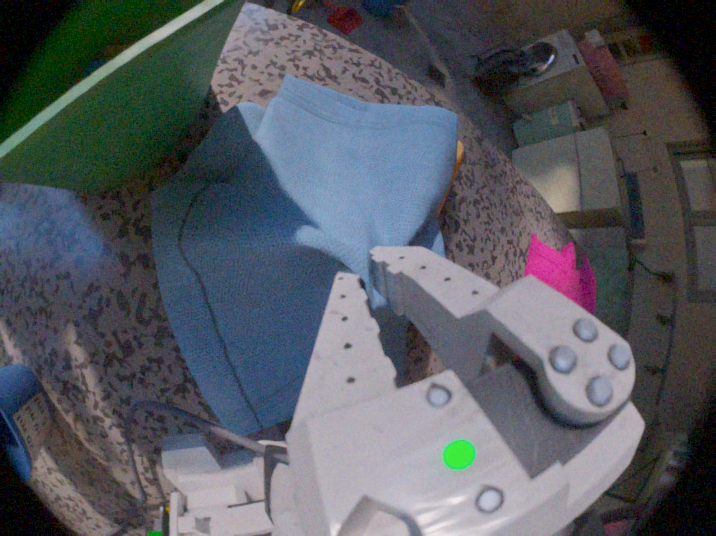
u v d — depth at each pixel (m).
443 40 1.429
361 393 0.052
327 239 0.090
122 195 0.105
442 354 0.078
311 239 0.089
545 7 1.301
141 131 0.065
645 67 0.675
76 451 0.080
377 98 0.168
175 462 0.102
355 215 0.117
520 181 0.246
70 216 0.089
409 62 1.279
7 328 0.061
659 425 0.384
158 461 0.109
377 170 0.132
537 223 0.262
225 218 0.091
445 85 1.403
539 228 0.264
